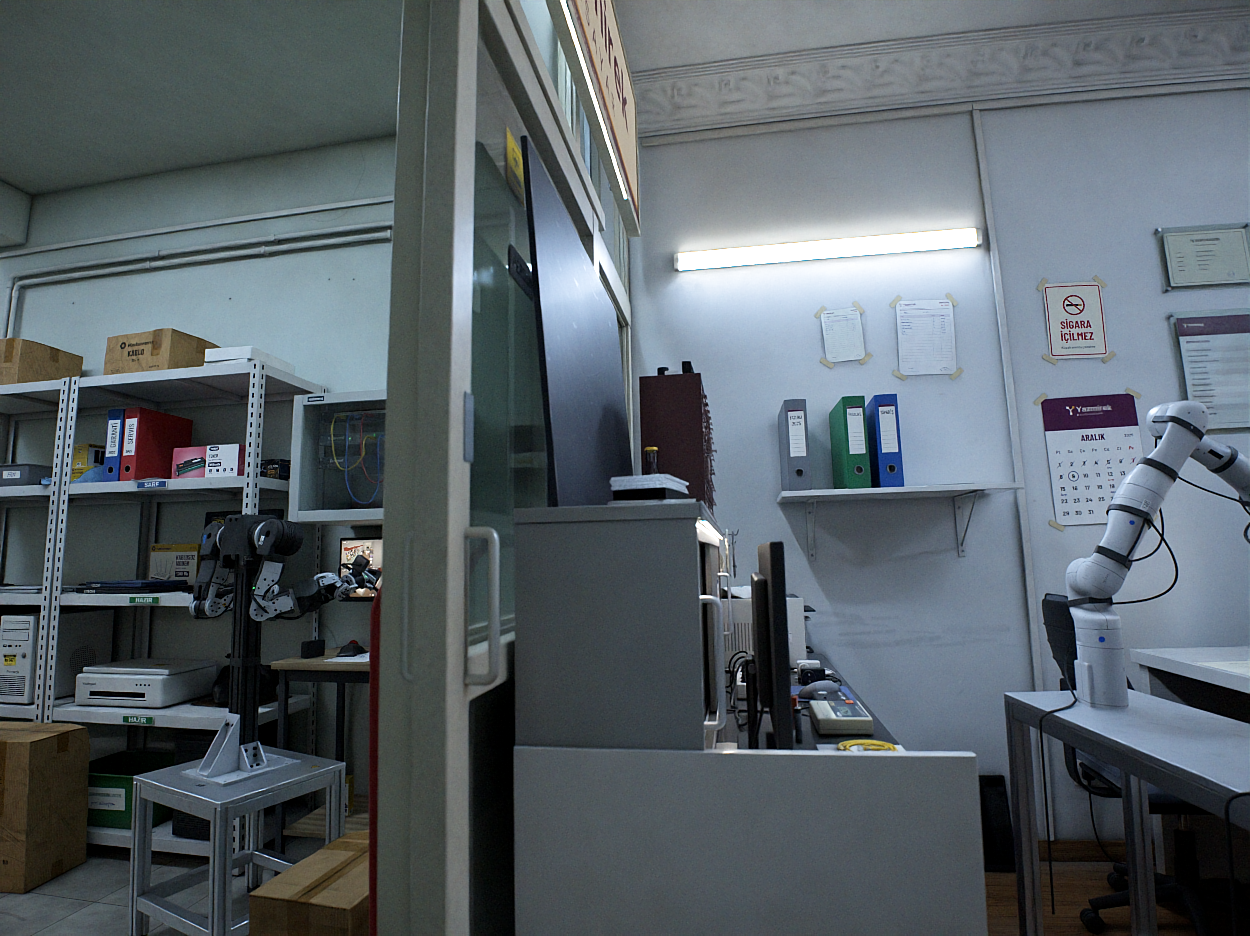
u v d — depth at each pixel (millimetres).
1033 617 2340
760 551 1412
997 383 2484
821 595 2490
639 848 894
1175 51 2472
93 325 3242
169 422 2834
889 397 2255
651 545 956
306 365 2997
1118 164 2514
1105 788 1863
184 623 2928
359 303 2993
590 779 918
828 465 2550
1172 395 2372
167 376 2582
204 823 2320
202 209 3221
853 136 2709
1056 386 2446
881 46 2564
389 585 845
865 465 2241
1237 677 1660
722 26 2475
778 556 1025
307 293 3048
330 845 1432
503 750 1159
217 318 3116
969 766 840
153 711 2448
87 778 2372
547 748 934
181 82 2665
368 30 2445
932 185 2627
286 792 1861
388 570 848
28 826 2122
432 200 854
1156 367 2394
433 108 873
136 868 1845
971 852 825
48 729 2315
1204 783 981
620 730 928
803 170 2726
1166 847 2010
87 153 3101
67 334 3264
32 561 3117
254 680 2015
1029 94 2602
